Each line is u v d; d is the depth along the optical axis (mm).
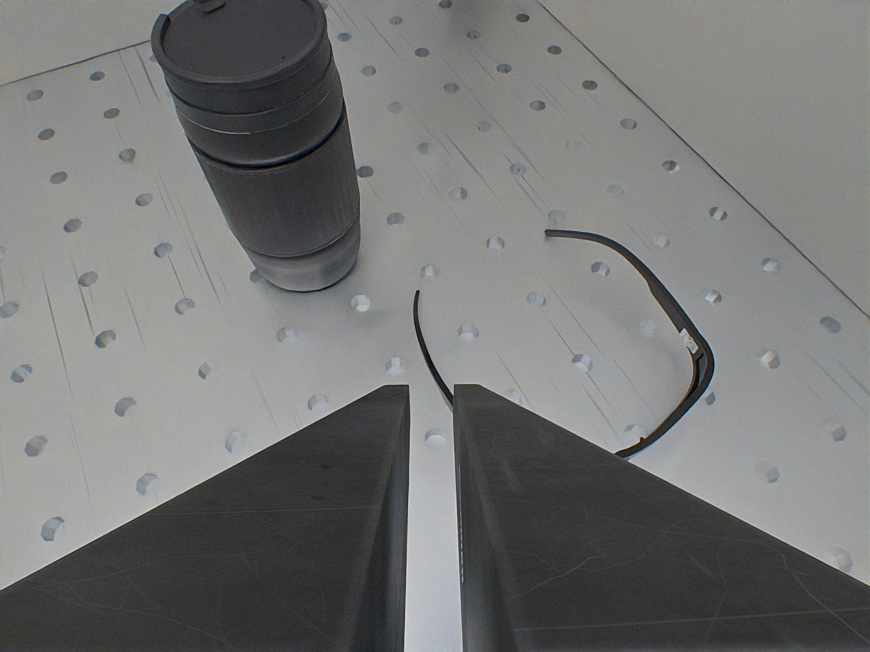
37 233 408
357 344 363
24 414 342
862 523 308
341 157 302
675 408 338
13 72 481
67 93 479
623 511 50
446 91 488
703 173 430
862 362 354
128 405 355
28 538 308
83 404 345
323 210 314
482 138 450
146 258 396
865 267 357
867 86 313
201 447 331
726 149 414
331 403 344
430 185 427
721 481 319
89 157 443
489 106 468
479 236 403
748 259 392
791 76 349
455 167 435
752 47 363
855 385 347
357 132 454
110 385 350
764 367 353
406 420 105
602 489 56
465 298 379
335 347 362
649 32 432
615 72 482
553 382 349
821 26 321
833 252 372
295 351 361
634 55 455
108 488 320
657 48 432
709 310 373
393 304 377
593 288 382
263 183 283
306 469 63
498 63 493
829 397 343
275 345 363
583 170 433
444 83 482
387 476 60
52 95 478
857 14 303
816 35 326
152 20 500
